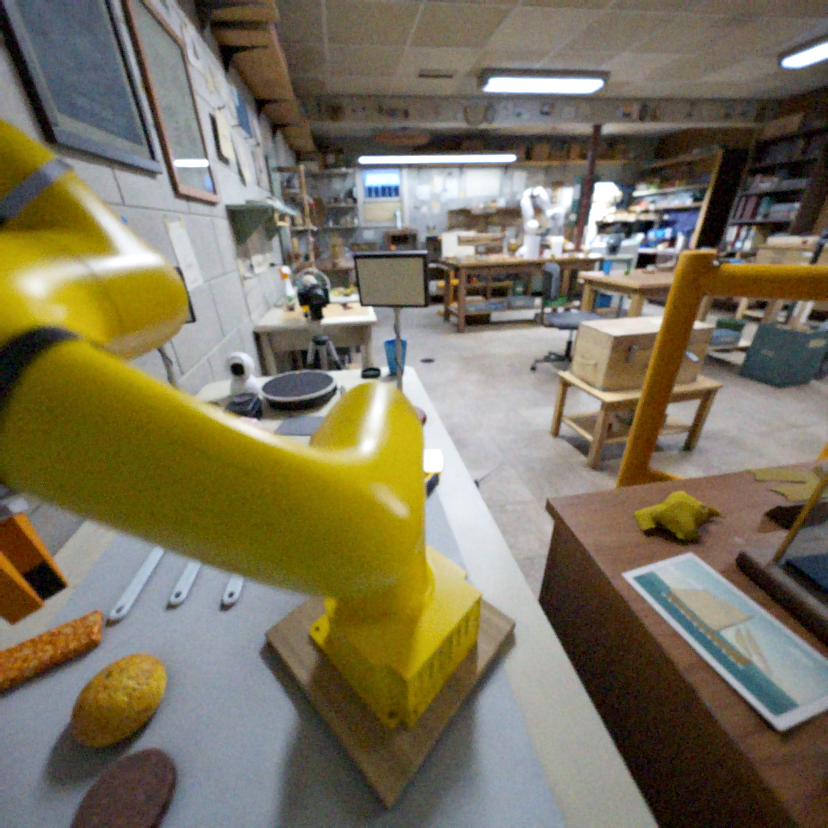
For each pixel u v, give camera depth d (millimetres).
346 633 313
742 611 360
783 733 274
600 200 6118
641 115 4183
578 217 4744
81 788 296
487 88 3389
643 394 1140
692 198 5227
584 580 464
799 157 4020
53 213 200
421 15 2380
